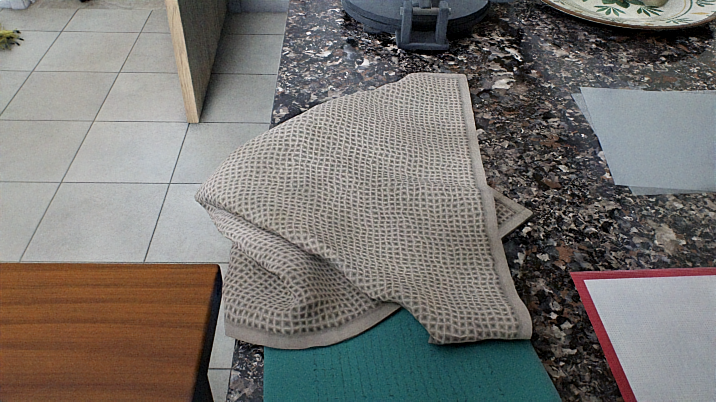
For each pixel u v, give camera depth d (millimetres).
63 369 566
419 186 529
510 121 631
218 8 2604
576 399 398
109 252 1710
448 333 406
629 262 489
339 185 525
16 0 2778
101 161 2005
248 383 401
